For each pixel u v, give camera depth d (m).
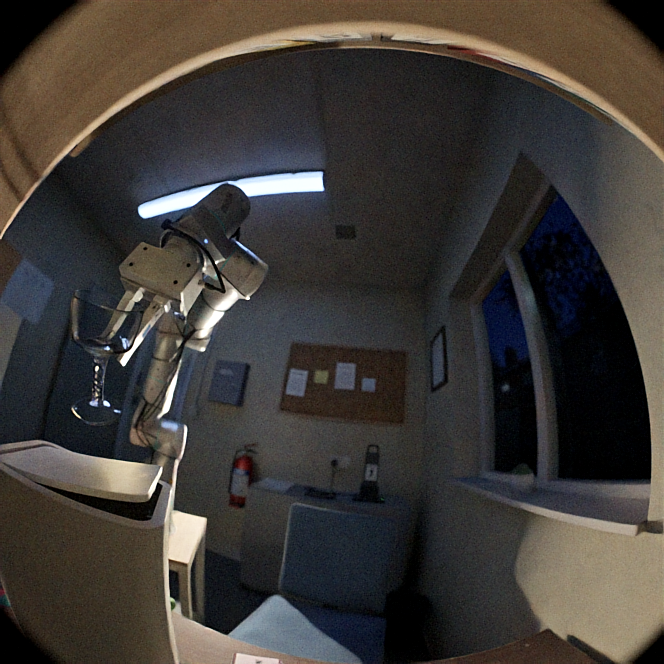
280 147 1.067
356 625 0.460
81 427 1.273
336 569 0.649
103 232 1.552
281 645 0.327
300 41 0.121
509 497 0.520
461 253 1.204
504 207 0.774
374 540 0.688
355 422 1.718
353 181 1.265
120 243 1.764
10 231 0.524
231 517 1.453
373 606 0.545
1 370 0.348
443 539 0.912
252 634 0.347
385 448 1.647
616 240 0.257
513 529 0.471
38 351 0.994
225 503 1.500
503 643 0.219
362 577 0.617
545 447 0.591
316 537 0.725
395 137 0.963
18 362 0.777
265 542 1.088
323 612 0.524
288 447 1.682
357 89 0.739
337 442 1.685
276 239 1.794
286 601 0.569
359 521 0.738
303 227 1.660
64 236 1.104
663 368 0.161
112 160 0.914
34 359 0.949
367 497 1.285
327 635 0.401
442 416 1.345
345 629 0.433
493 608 0.358
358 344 1.990
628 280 0.242
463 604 0.507
